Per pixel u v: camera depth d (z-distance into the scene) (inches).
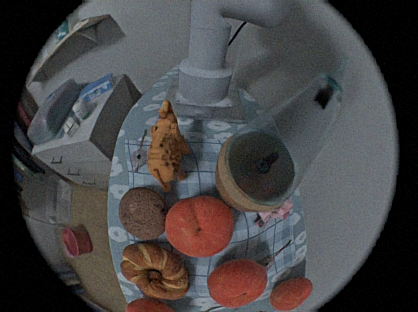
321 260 4.32
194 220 4.42
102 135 15.31
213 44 6.60
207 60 7.81
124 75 19.55
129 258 4.07
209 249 3.94
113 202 6.67
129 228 4.82
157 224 5.19
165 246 5.85
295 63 8.21
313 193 8.24
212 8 3.96
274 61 11.32
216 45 6.70
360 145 3.38
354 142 3.96
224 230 4.33
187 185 7.95
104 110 14.80
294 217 7.16
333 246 3.86
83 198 32.56
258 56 14.24
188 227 4.25
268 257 5.67
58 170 18.16
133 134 9.46
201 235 4.14
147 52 17.45
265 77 14.23
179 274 4.31
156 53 18.22
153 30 13.46
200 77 8.44
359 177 3.37
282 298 2.28
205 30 5.60
